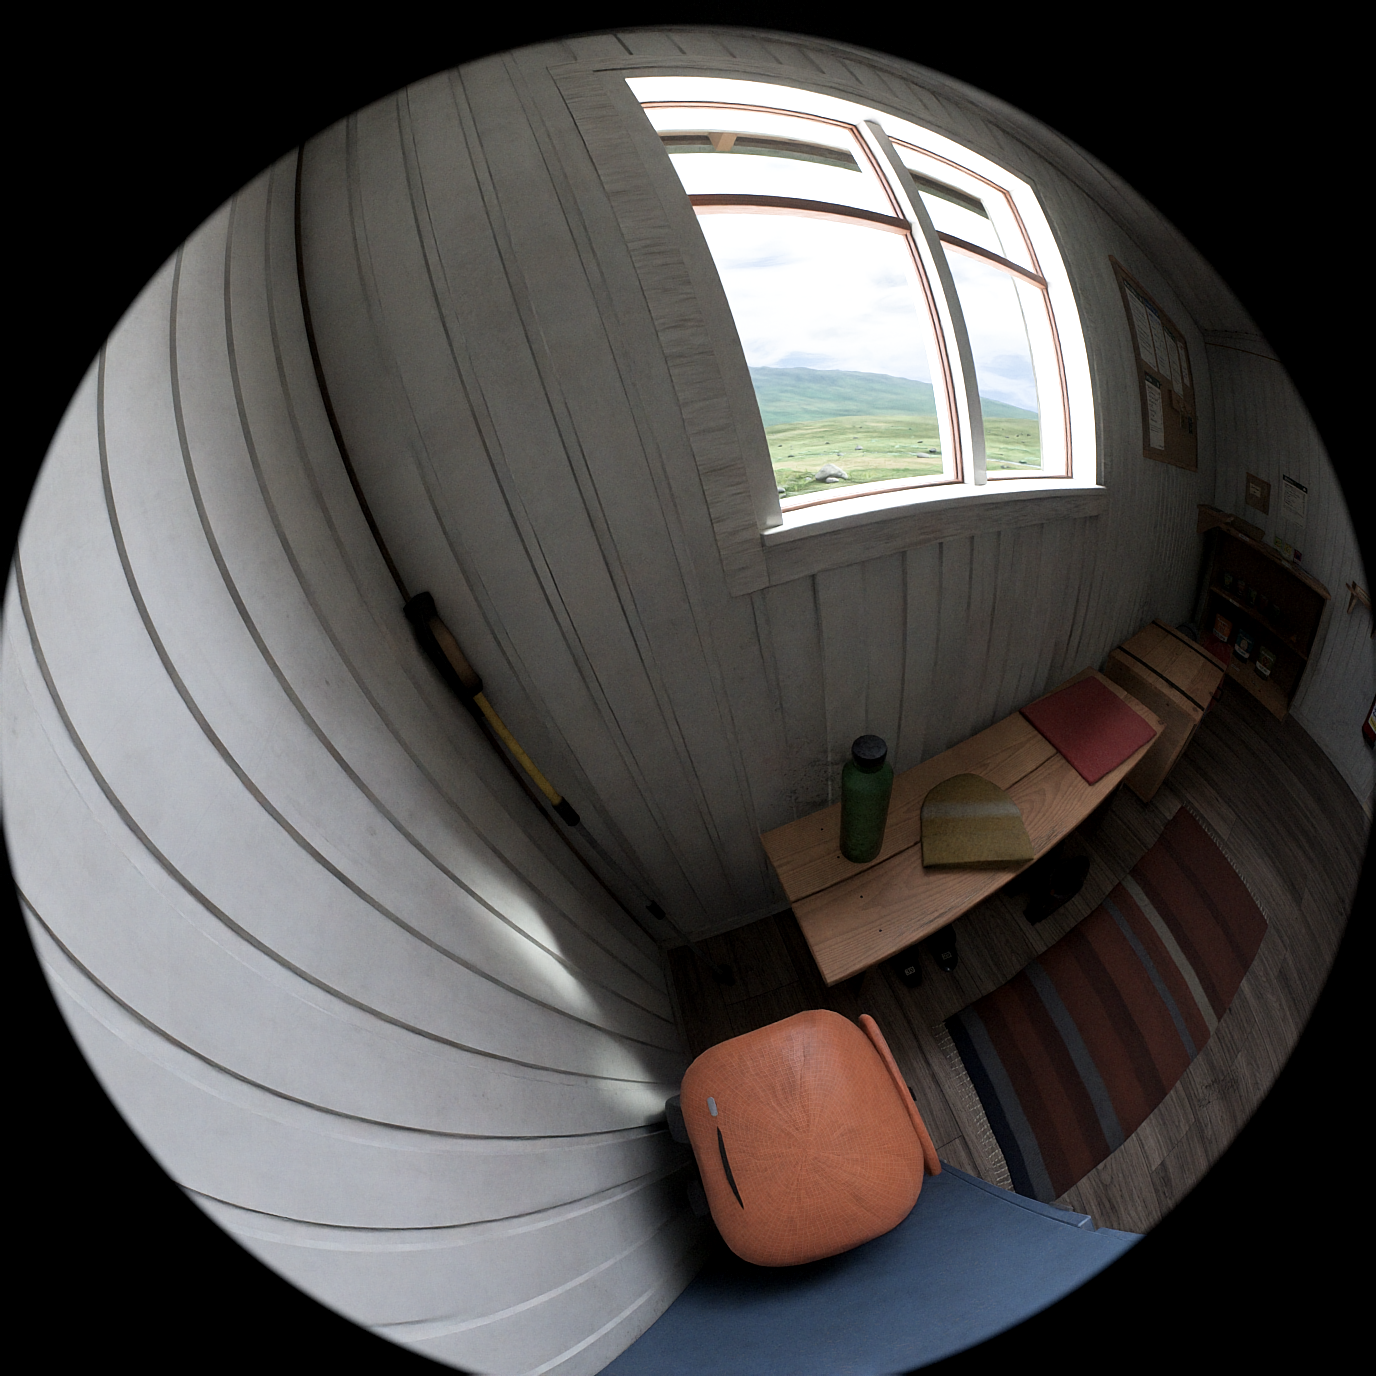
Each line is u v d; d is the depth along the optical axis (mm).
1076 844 843
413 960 235
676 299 284
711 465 413
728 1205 185
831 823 764
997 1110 412
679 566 490
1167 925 464
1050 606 679
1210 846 491
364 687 302
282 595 201
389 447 307
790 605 548
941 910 548
